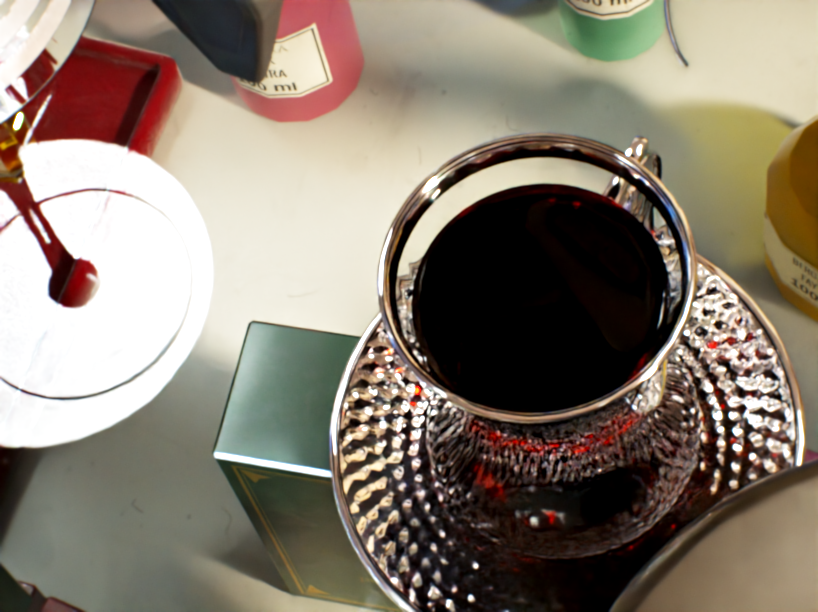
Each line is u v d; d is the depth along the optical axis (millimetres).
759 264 757
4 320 778
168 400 765
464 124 798
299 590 718
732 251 760
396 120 802
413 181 790
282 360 625
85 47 817
